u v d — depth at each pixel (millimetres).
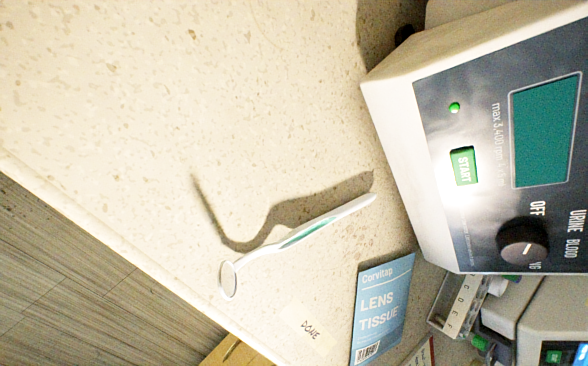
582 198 191
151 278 1015
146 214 154
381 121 212
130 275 970
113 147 137
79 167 131
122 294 971
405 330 386
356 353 313
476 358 650
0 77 110
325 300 265
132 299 996
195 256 177
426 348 432
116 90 132
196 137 158
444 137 190
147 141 145
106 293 941
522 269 264
